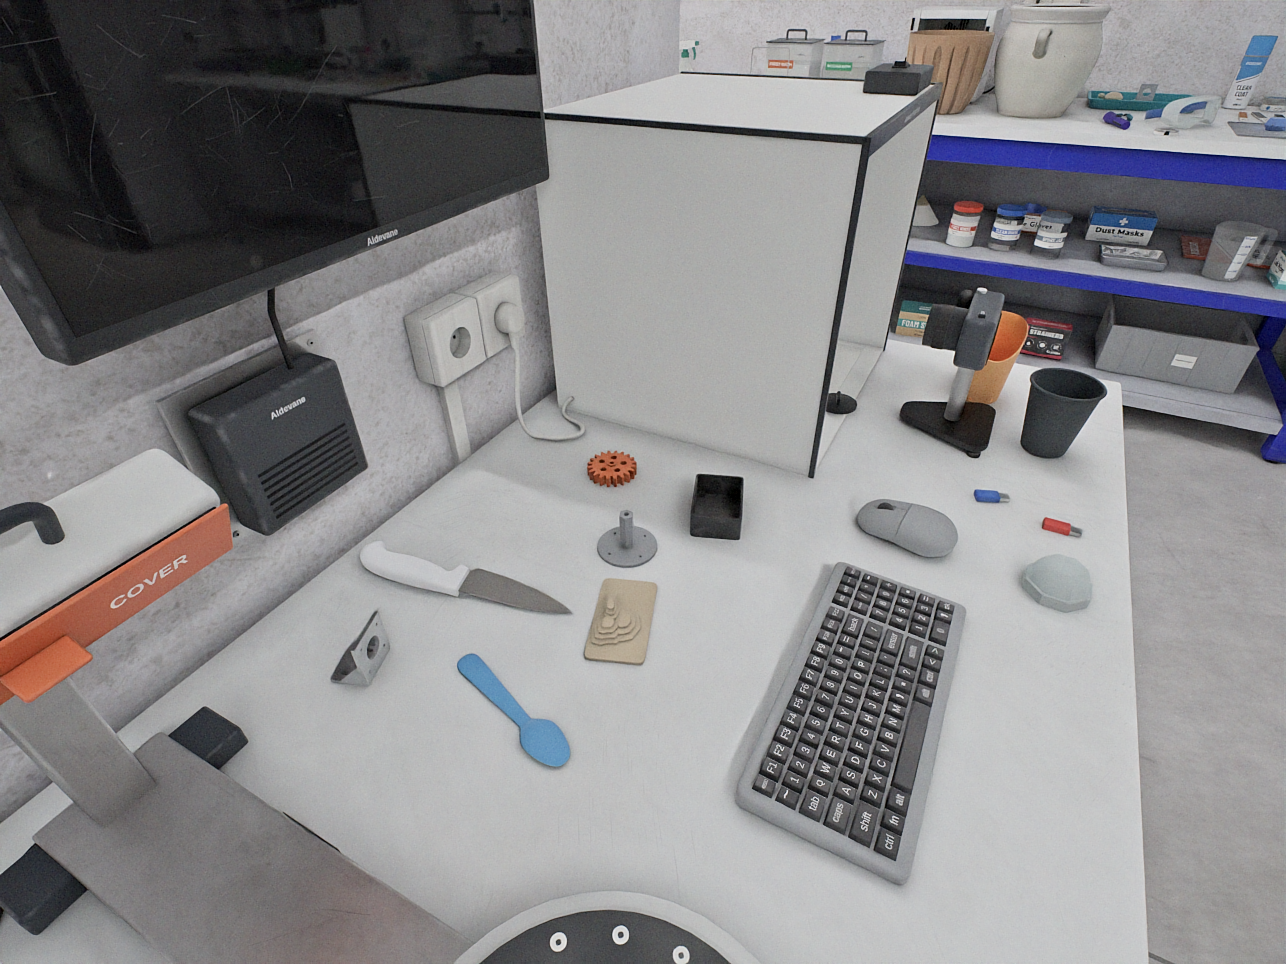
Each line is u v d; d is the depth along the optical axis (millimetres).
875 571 757
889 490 874
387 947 441
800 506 850
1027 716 608
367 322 748
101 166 416
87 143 407
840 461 927
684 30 2957
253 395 597
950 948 466
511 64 698
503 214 895
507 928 442
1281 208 2334
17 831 540
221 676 657
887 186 1047
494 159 714
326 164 547
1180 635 1627
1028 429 919
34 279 403
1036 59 2012
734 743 591
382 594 741
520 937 426
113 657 602
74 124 399
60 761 464
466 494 881
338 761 584
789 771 544
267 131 498
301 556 755
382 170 595
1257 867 1208
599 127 778
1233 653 1582
